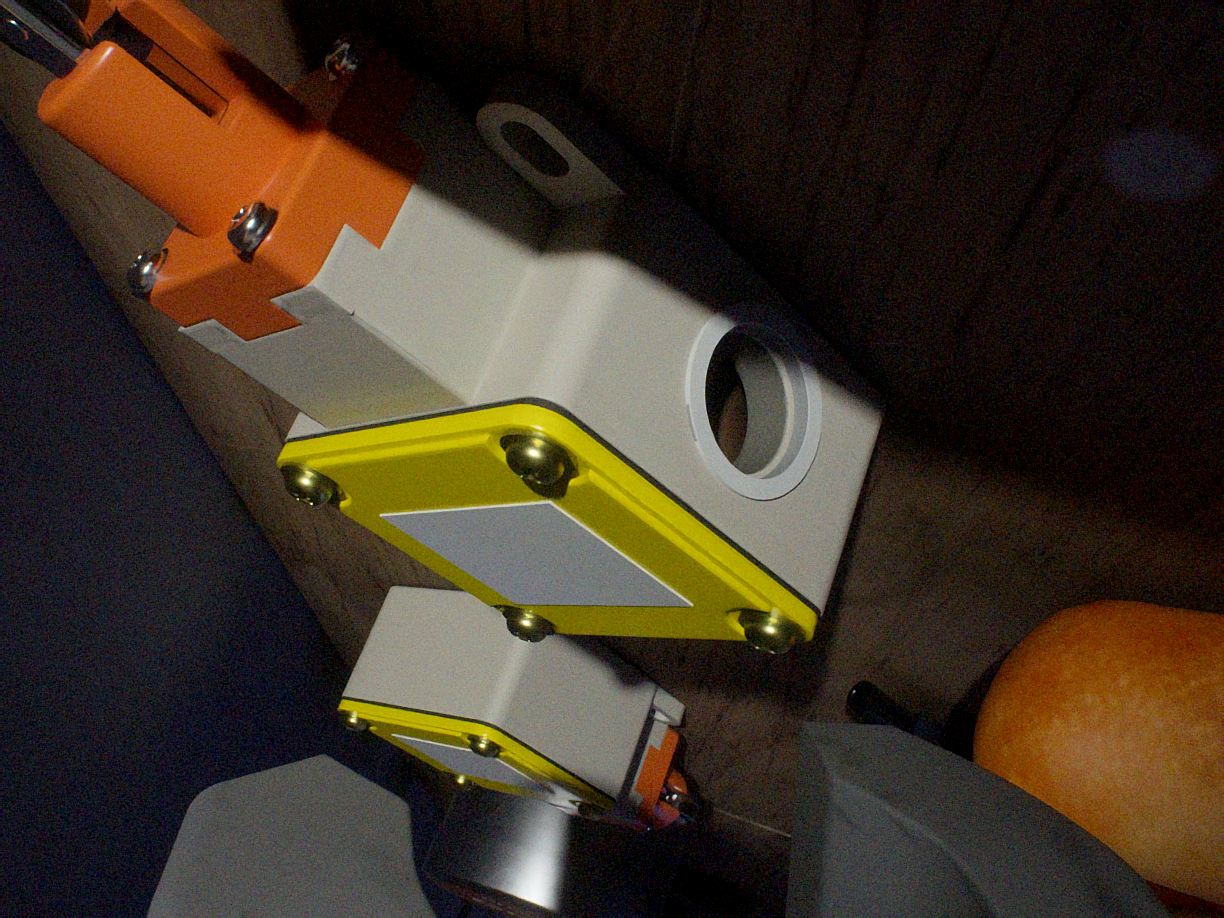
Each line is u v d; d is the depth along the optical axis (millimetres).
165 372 285
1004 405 181
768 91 142
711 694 360
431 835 817
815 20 131
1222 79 120
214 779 411
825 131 145
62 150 211
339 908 116
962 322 167
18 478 253
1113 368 165
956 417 188
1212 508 185
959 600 245
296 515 347
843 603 266
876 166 147
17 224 228
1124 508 194
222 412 295
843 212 156
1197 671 192
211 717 391
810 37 133
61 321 250
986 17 123
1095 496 194
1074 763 192
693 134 153
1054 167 137
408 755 644
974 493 206
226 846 132
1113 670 196
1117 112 128
